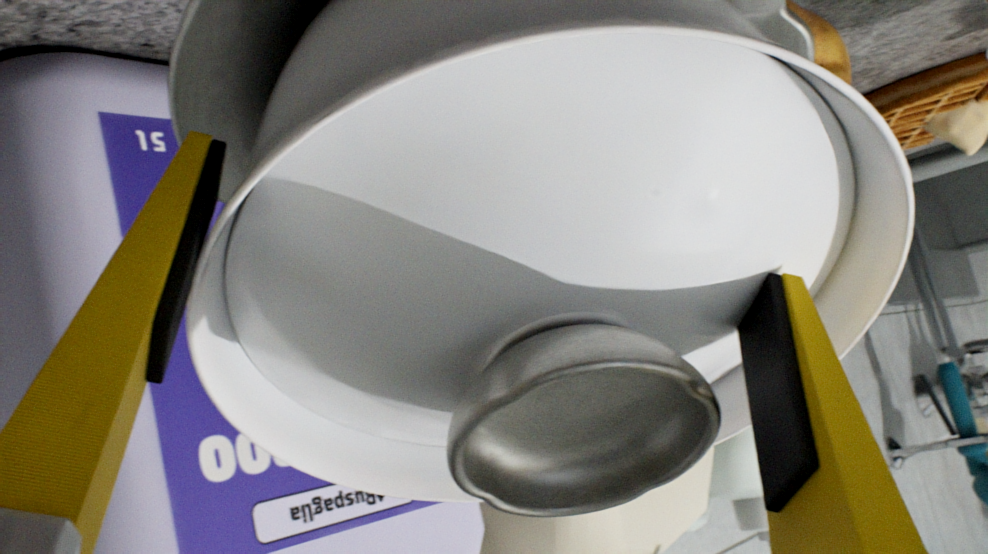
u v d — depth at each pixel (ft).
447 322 0.493
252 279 0.510
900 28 1.951
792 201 0.508
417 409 0.555
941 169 3.465
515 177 0.456
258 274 0.507
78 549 0.334
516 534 1.927
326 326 0.516
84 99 1.235
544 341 0.459
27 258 1.194
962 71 2.253
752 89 0.467
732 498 2.826
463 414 0.464
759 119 0.475
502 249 0.470
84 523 0.362
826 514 0.446
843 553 0.428
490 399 0.453
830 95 0.473
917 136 2.682
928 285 6.229
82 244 1.195
